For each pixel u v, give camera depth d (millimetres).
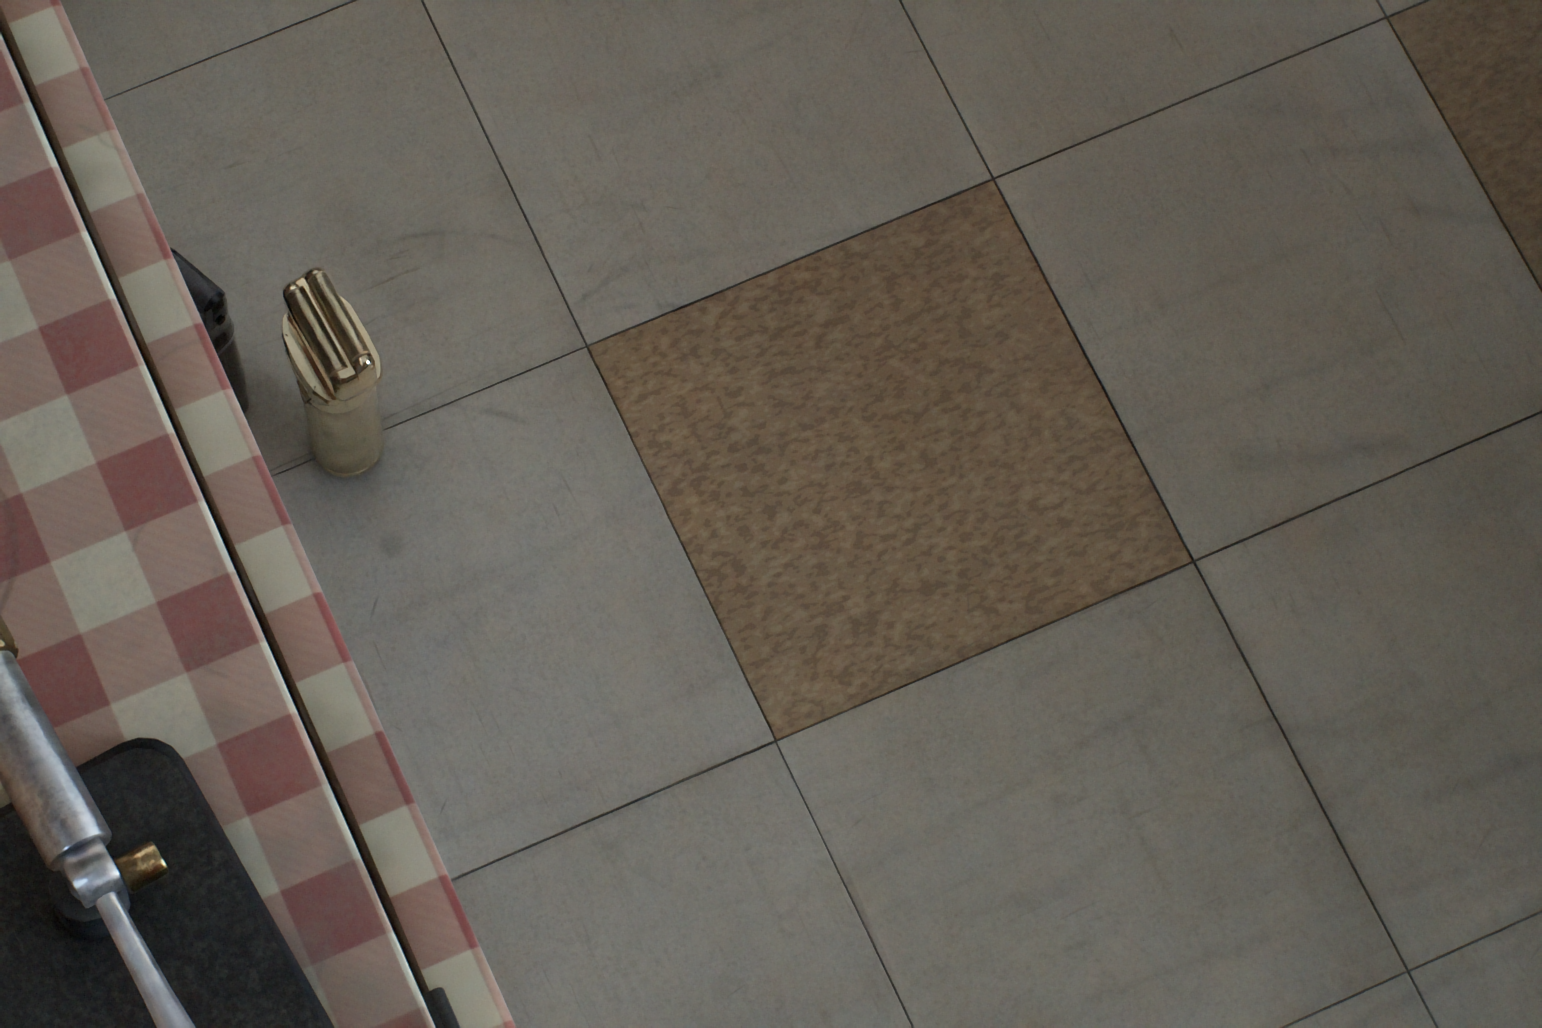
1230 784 2080
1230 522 2128
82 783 1125
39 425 1351
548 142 2203
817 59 2220
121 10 2230
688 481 2136
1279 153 2201
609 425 2147
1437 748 2087
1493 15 2230
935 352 2161
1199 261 2179
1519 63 2220
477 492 2134
